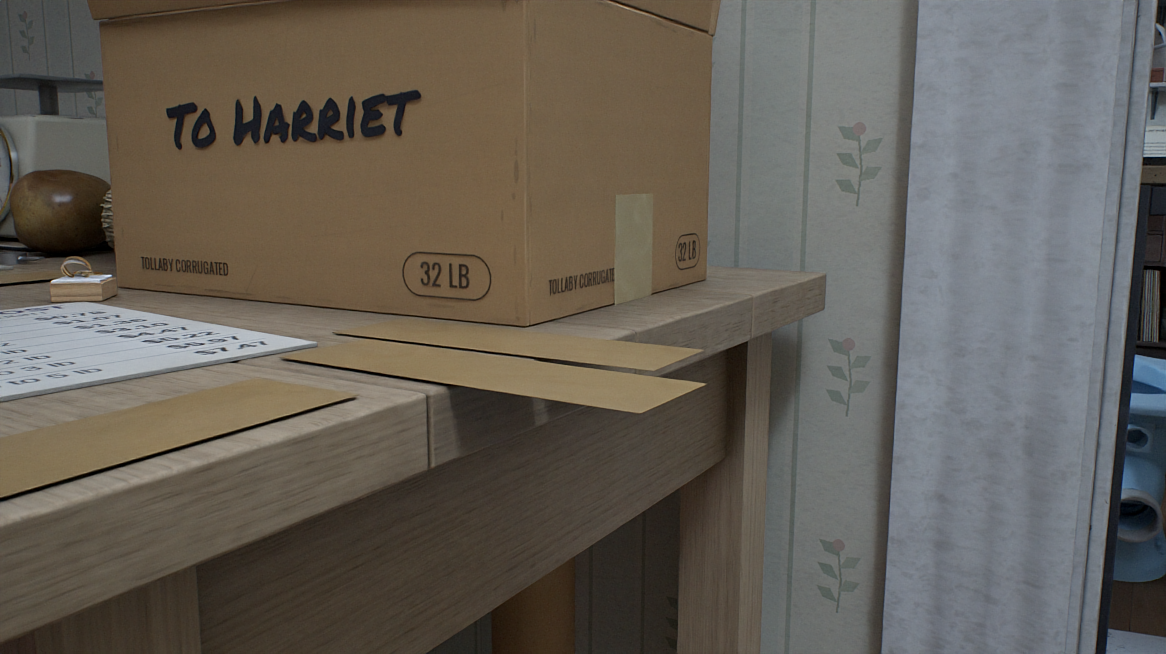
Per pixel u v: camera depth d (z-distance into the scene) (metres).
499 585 0.447
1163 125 4.243
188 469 0.243
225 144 0.532
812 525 0.760
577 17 0.470
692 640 0.713
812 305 0.678
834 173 0.714
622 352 0.387
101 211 0.800
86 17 1.152
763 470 0.709
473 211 0.457
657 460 0.583
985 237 0.651
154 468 0.239
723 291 0.590
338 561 0.354
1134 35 0.642
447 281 0.470
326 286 0.510
